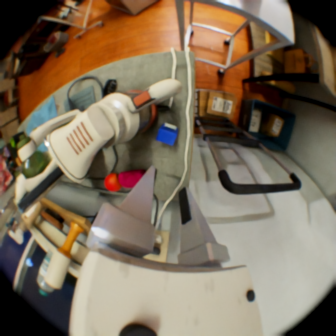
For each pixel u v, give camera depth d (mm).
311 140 465
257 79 530
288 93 554
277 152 857
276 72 485
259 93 785
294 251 175
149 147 302
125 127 144
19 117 942
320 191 349
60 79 746
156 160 323
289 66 351
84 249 238
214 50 632
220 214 388
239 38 482
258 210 376
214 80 813
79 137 96
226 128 699
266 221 325
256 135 1042
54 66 586
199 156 761
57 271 92
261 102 674
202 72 785
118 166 350
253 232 302
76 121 89
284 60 364
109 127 118
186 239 58
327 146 289
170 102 221
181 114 246
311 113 401
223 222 358
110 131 118
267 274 159
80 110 233
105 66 179
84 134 96
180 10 117
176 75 196
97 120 101
